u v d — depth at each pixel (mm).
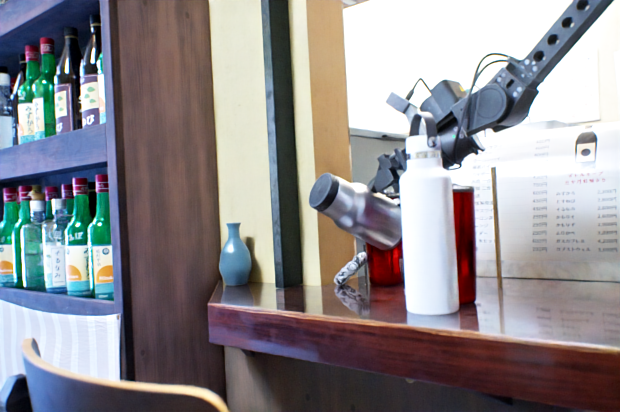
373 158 1318
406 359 689
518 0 2427
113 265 1057
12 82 1700
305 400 1077
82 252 1221
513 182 1053
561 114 2324
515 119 797
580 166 983
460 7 2598
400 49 2806
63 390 535
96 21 1201
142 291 1074
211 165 1230
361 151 1277
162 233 1118
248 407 1179
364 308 812
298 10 1084
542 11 2365
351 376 1005
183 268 1155
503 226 1047
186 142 1178
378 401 970
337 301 882
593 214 952
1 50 1571
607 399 546
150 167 1103
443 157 850
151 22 1123
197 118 1205
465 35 2585
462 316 723
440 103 853
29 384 624
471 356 635
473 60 2564
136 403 482
